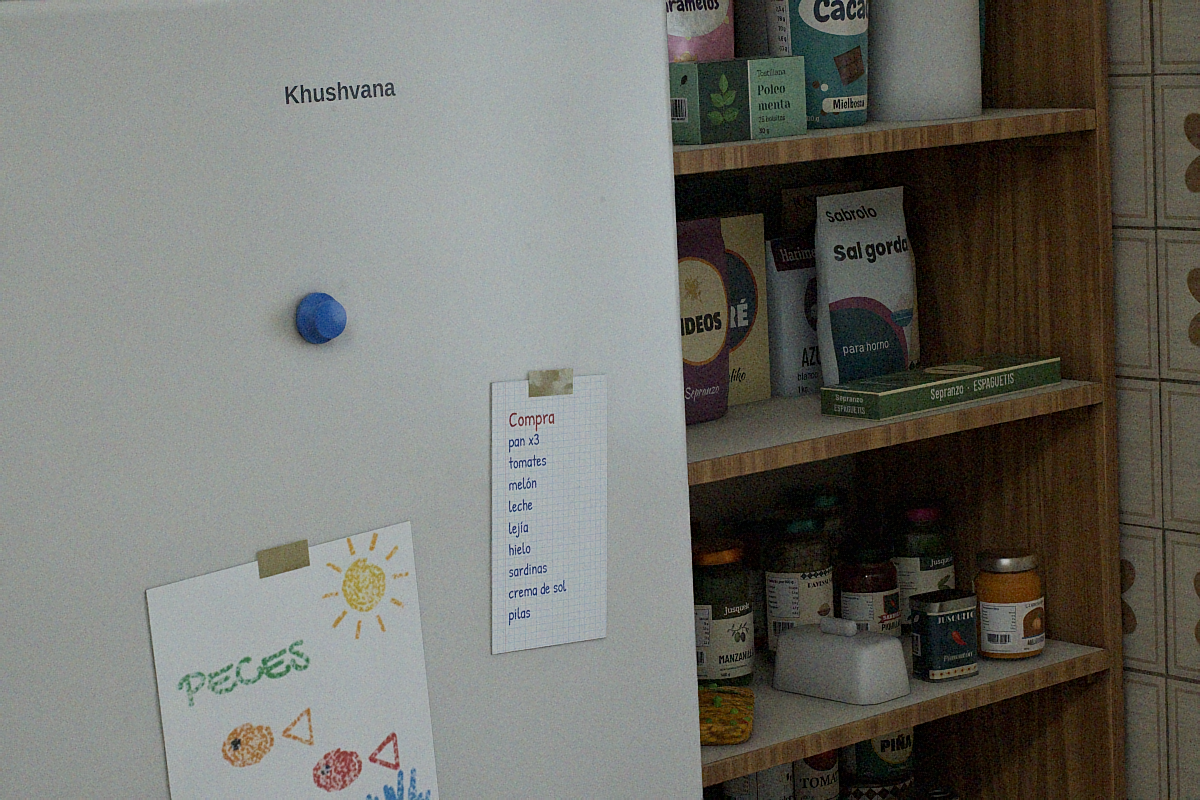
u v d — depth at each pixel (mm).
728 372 2790
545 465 2061
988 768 3085
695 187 2925
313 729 1947
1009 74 2938
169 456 1859
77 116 1797
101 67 1806
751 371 2878
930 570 3017
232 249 1878
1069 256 2910
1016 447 2997
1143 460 2924
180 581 1870
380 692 1981
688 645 2166
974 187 2994
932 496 3096
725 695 2713
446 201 1988
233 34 1867
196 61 1850
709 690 2738
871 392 2722
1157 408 2902
